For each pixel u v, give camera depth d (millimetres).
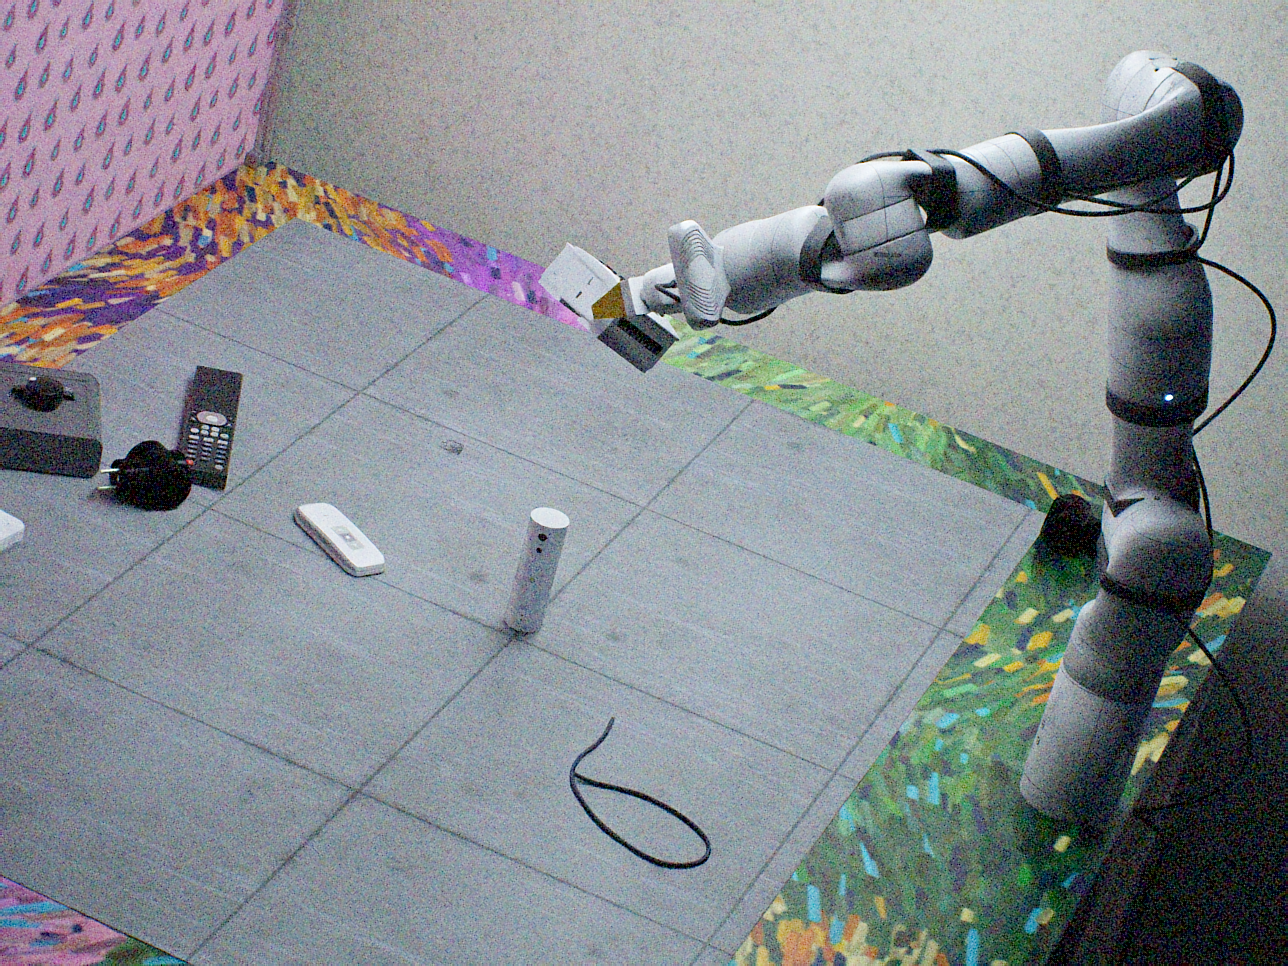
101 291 3622
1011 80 3709
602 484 3499
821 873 2961
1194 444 3770
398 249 3888
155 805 2814
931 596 3451
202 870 2750
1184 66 2819
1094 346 3779
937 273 3826
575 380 3695
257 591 3154
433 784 2940
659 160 3920
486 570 3288
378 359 3630
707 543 3440
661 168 3922
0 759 2819
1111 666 3050
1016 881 3021
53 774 2818
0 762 2815
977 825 3089
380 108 4047
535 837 2905
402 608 3188
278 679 3030
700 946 2820
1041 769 3124
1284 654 3814
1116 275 2910
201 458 3313
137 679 2975
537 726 3062
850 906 2926
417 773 2950
